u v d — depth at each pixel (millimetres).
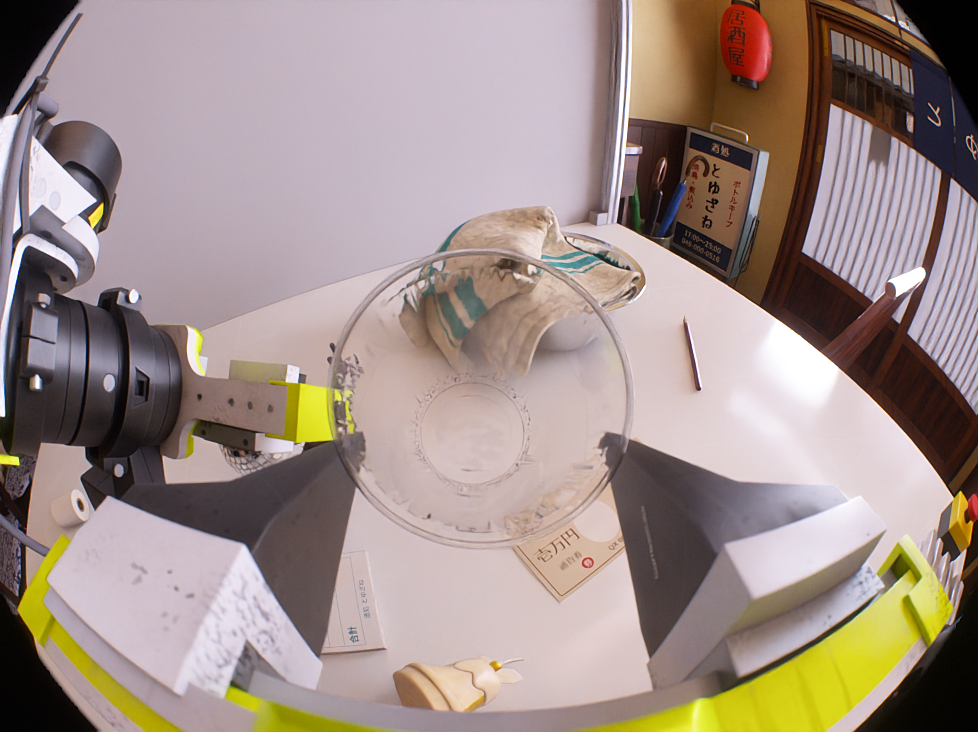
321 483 74
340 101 429
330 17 339
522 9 444
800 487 55
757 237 1727
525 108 568
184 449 133
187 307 468
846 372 1465
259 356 453
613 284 405
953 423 725
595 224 766
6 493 284
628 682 185
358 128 467
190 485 57
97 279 344
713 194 1555
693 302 547
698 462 330
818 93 1003
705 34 1262
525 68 520
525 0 434
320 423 146
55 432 63
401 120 491
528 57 508
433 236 635
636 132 1472
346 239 560
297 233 512
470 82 499
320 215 516
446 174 579
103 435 89
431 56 446
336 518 80
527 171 646
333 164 481
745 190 1387
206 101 323
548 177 674
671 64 1313
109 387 89
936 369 845
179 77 275
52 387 60
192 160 361
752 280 1856
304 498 65
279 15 299
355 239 568
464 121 537
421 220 606
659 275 609
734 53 1099
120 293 104
